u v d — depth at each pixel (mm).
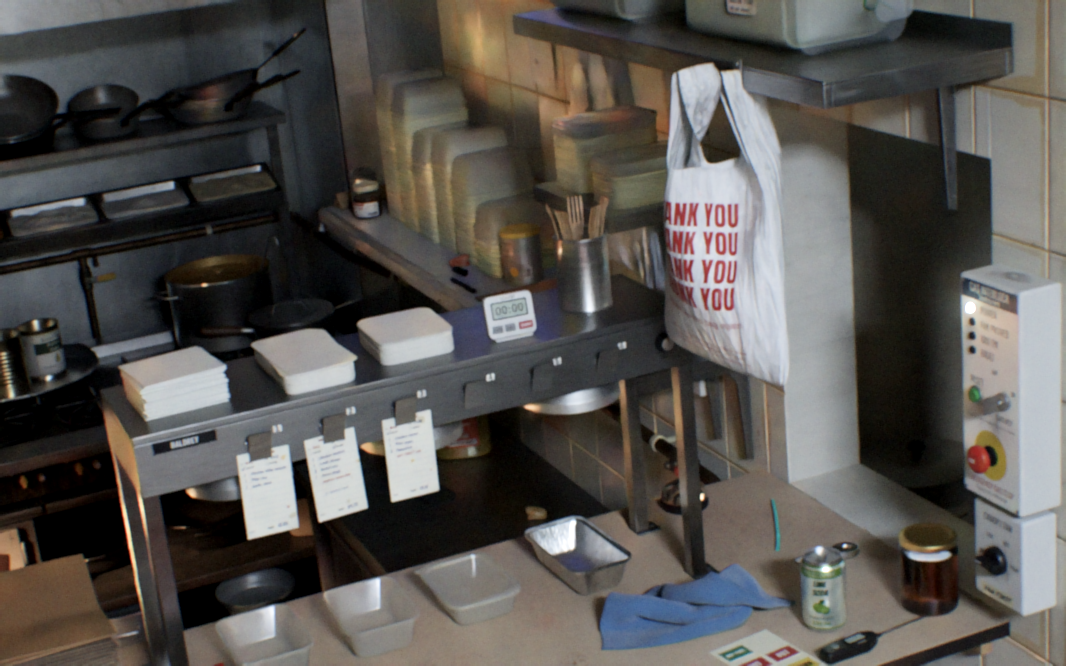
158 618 2610
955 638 2487
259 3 5235
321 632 2701
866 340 3380
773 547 2828
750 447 3160
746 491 3051
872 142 3266
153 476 2331
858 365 3388
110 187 5197
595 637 2597
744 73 2306
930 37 2361
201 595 5175
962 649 2498
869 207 3302
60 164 5120
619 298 2687
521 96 3843
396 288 5030
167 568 2381
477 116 4126
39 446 4422
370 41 4777
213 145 5292
